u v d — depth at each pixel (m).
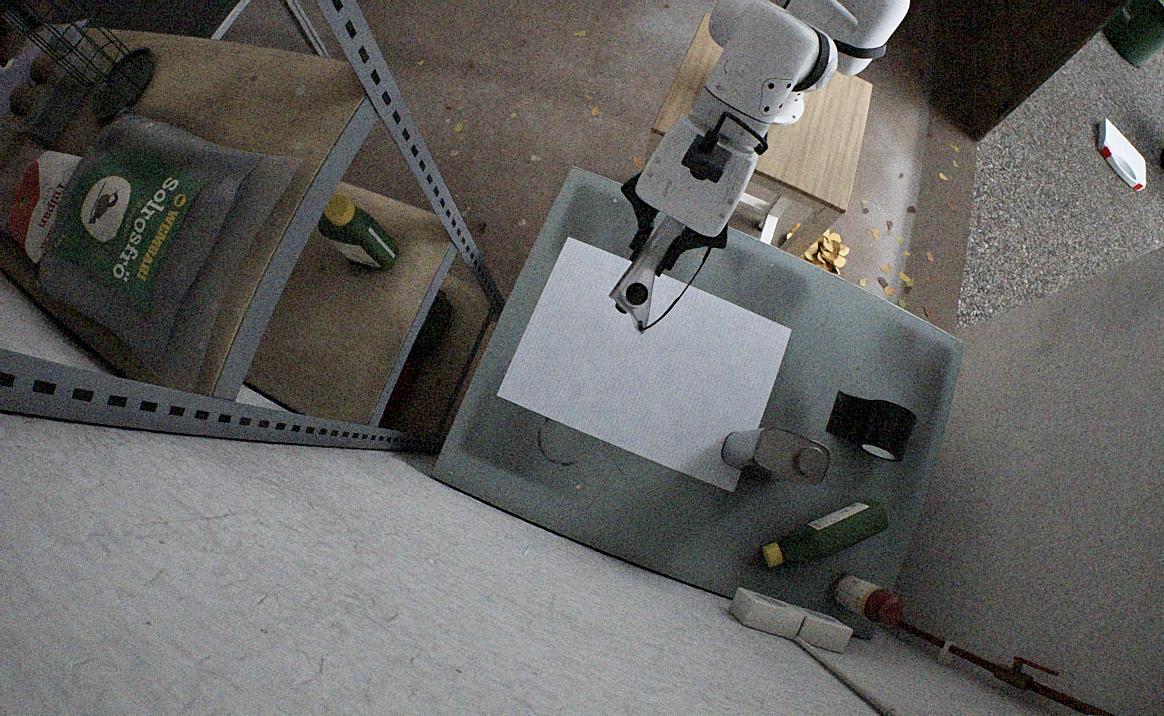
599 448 0.906
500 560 0.561
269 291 0.469
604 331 0.938
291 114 0.480
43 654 0.096
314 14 2.061
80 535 0.171
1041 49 1.447
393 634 0.275
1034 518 0.770
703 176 0.462
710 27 0.509
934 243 1.881
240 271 0.451
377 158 1.916
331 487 0.526
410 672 0.240
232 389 0.461
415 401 1.255
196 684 0.140
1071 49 1.237
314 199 0.481
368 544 0.412
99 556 0.169
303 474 0.517
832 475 0.900
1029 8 1.545
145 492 0.259
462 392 1.672
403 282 0.876
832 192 0.992
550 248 0.963
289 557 0.303
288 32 2.045
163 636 0.153
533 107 1.952
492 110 1.949
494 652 0.313
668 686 0.361
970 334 1.235
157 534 0.224
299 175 0.467
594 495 0.893
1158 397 0.548
